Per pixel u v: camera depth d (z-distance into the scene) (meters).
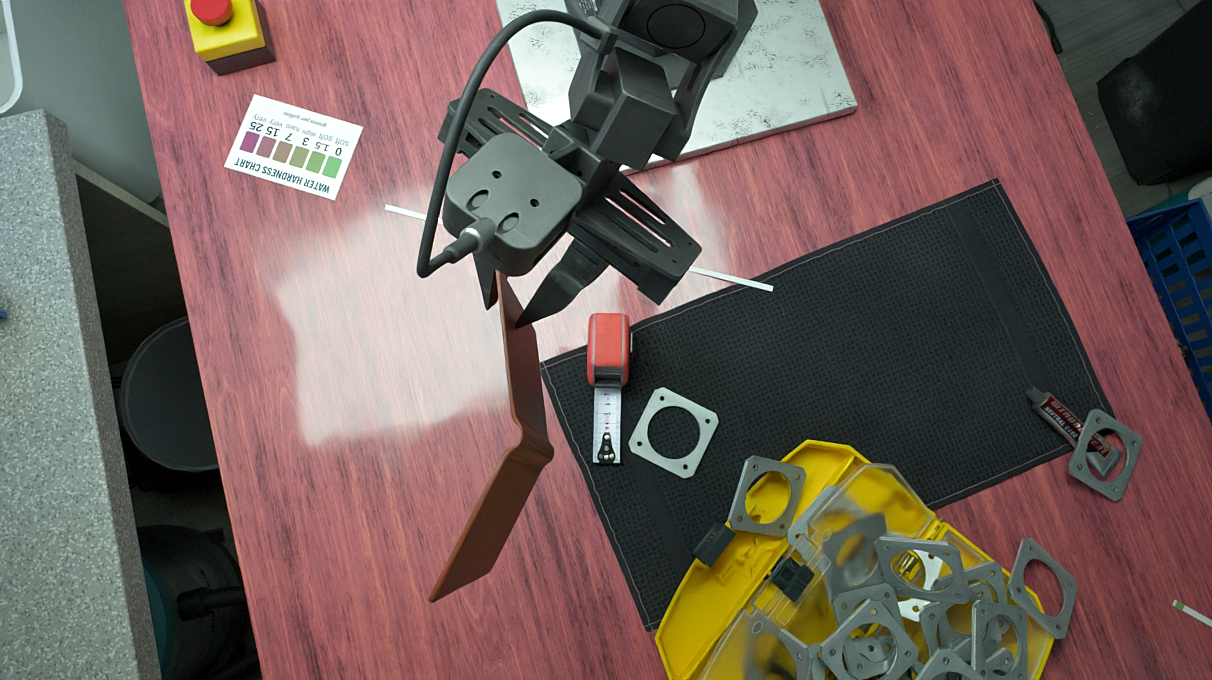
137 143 1.175
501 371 0.873
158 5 0.945
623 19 0.369
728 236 0.901
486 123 0.433
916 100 0.932
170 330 1.472
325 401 0.866
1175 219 1.572
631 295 0.889
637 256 0.413
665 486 0.850
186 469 1.415
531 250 0.338
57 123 0.875
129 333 1.553
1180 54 1.580
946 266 0.894
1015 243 0.900
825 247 0.897
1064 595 0.822
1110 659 0.826
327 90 0.928
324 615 0.827
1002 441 0.861
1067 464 0.860
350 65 0.934
